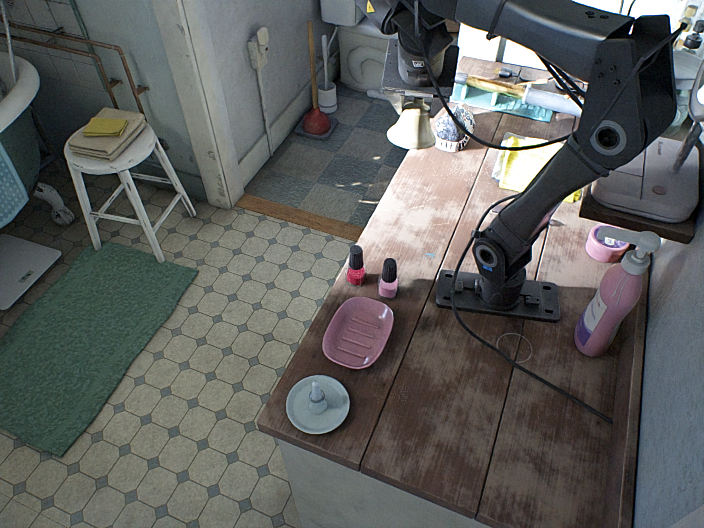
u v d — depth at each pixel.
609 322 0.723
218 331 1.839
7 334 1.821
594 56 0.494
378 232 0.954
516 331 0.812
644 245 0.639
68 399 1.665
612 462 0.661
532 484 0.663
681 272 0.675
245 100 2.158
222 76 1.964
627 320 0.795
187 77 1.798
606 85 0.500
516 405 0.733
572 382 0.755
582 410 0.727
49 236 2.147
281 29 2.262
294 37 2.388
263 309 1.899
